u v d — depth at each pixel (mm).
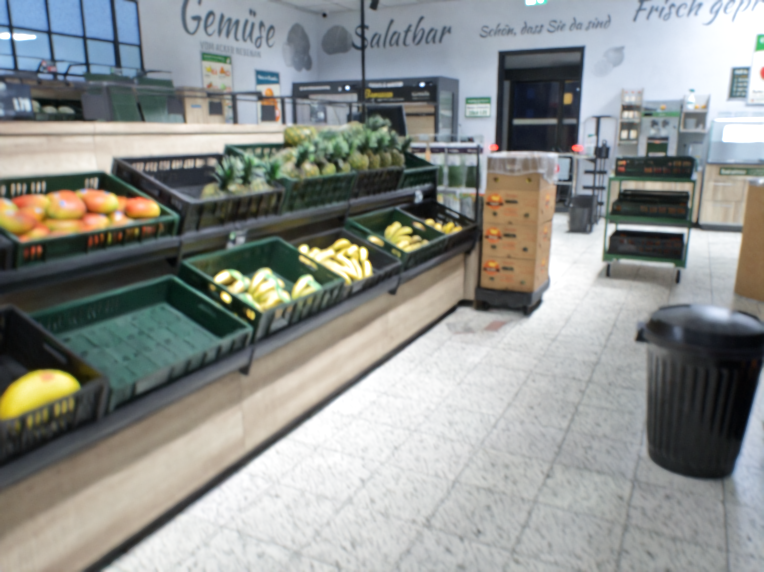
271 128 3289
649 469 2398
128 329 2094
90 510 1742
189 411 2060
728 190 7710
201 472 2146
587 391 3115
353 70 10476
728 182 7691
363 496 2231
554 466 2423
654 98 8557
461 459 2478
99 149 2373
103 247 1985
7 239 1733
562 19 8855
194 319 2280
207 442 2158
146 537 2011
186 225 2274
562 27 8878
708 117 8321
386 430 2721
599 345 3776
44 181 2129
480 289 4409
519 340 3874
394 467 2421
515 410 2908
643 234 5641
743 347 2136
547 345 3781
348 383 3171
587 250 6742
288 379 2572
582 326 4142
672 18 8253
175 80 7926
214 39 8470
